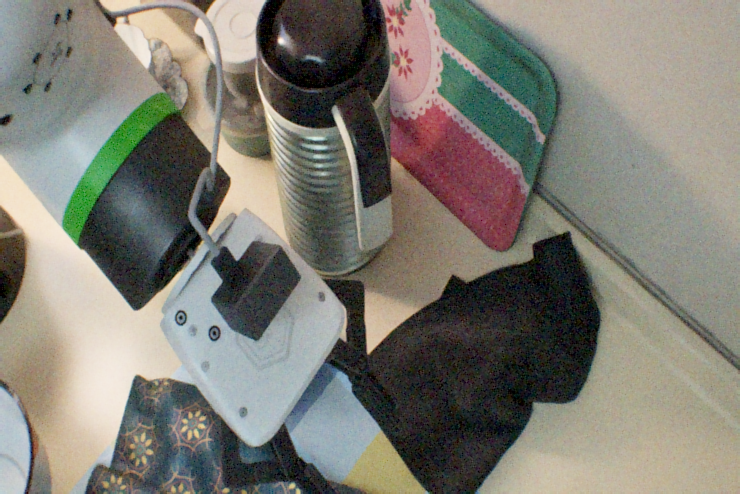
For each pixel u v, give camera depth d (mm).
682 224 677
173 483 705
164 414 730
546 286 778
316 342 532
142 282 505
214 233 518
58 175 497
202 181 463
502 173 783
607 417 733
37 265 837
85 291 820
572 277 754
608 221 750
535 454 721
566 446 722
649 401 737
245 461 704
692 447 716
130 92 508
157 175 500
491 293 771
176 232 498
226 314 469
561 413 736
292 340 528
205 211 529
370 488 714
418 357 740
